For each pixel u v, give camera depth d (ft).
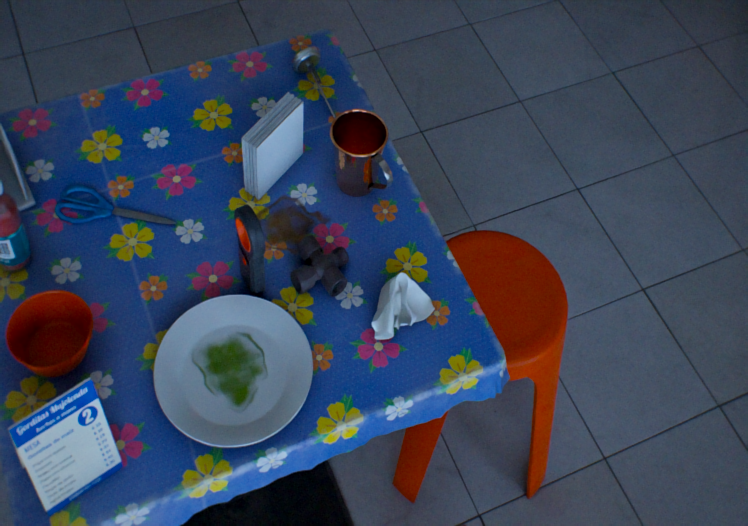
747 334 7.762
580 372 7.438
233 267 4.685
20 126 5.099
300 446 4.184
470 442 7.026
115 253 4.679
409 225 4.916
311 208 4.931
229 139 5.159
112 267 4.631
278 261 4.725
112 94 5.282
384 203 4.987
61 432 3.757
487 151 8.692
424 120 8.854
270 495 6.650
